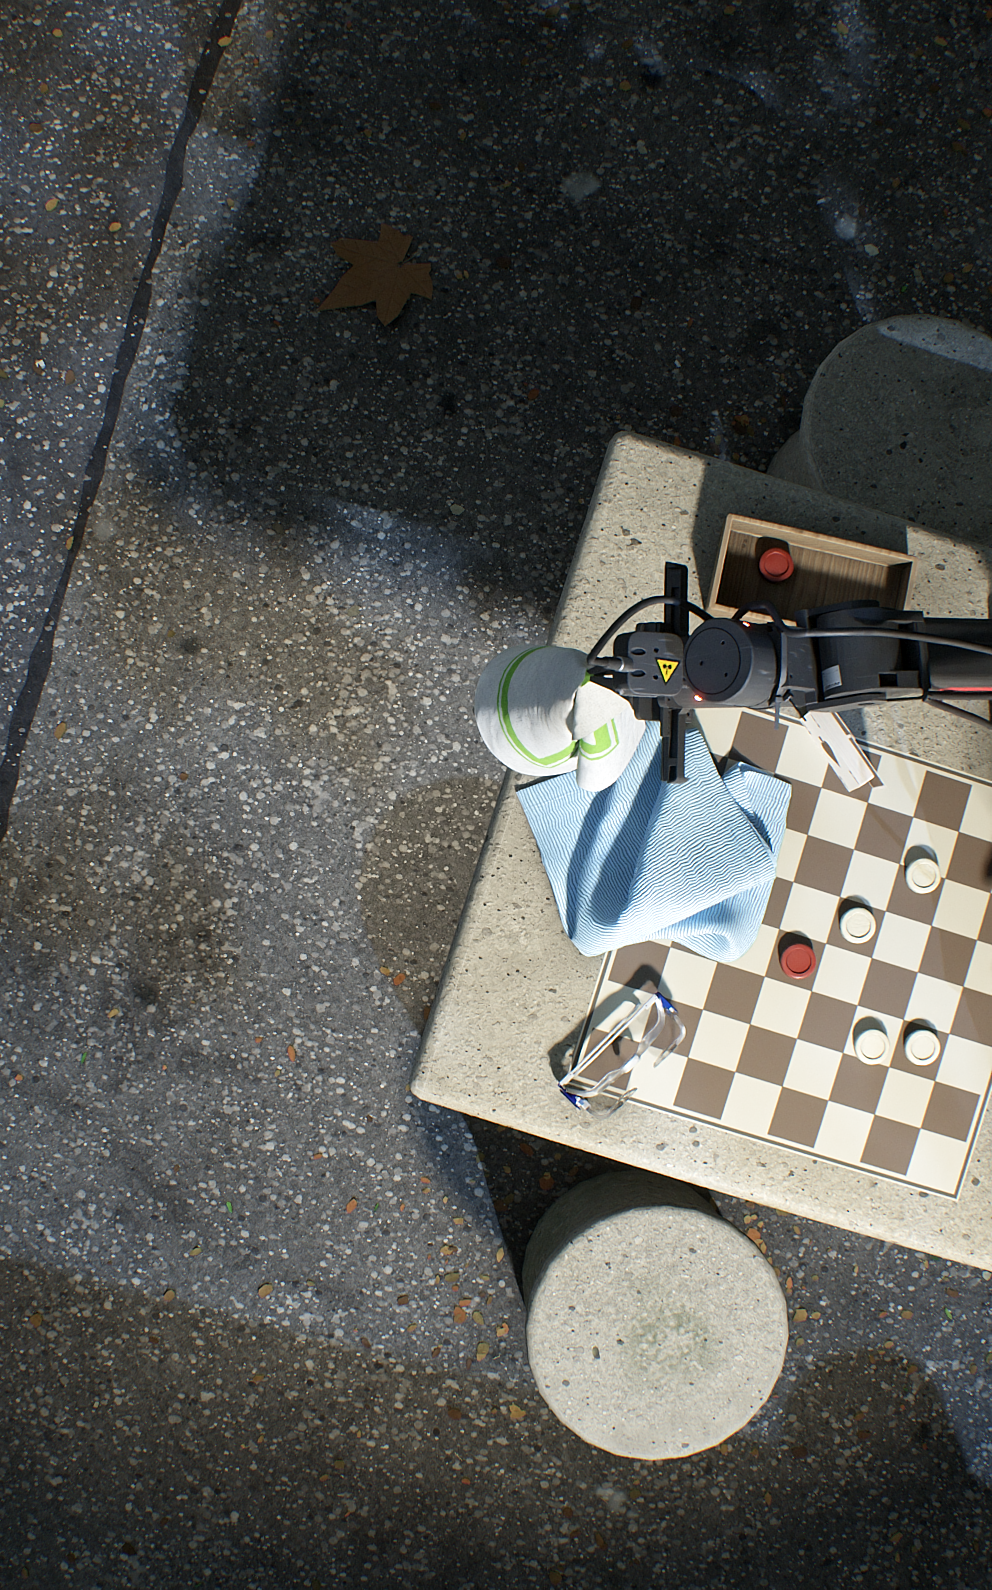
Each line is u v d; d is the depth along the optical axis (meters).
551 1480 2.620
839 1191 1.922
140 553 2.732
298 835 2.697
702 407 2.745
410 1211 2.653
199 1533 2.615
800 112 2.783
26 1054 2.673
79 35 2.801
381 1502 2.618
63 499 2.739
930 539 1.977
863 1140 1.925
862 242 2.765
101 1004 2.679
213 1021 2.676
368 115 2.786
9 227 2.775
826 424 2.293
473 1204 2.653
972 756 1.958
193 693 2.714
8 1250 2.650
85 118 2.789
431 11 2.800
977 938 1.942
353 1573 2.610
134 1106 2.667
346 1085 2.668
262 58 2.795
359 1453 2.625
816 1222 2.648
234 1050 2.673
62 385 2.753
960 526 2.282
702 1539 2.611
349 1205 2.653
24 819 2.701
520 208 2.772
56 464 2.744
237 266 2.767
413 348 2.754
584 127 2.781
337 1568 2.610
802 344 2.752
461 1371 2.634
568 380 2.749
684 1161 1.925
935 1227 1.918
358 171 2.778
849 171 2.775
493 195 2.774
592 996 1.939
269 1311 2.642
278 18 2.801
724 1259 2.212
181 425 2.747
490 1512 2.616
